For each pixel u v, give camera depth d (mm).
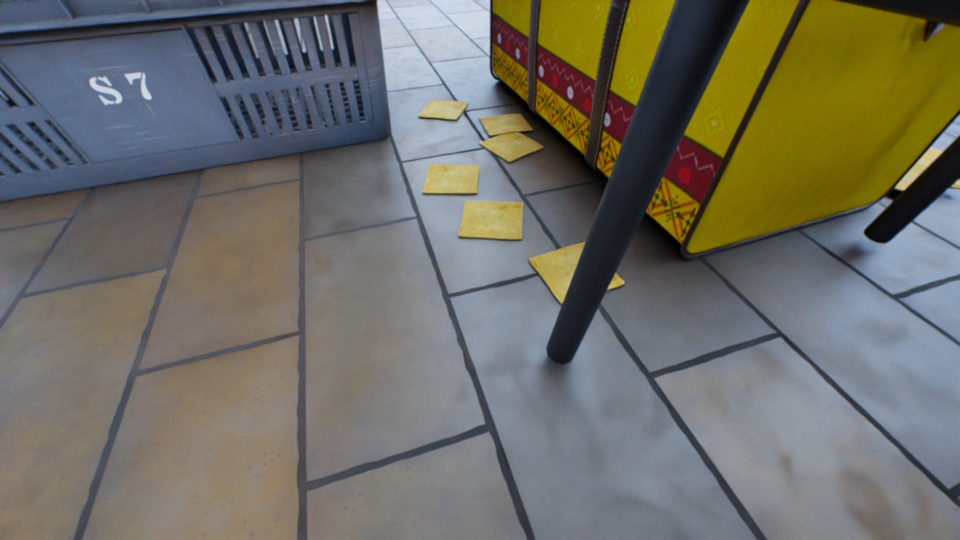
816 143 306
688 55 128
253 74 440
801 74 252
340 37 441
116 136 441
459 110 604
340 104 494
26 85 385
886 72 278
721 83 279
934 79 301
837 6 225
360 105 613
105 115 423
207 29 666
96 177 465
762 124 273
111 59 391
